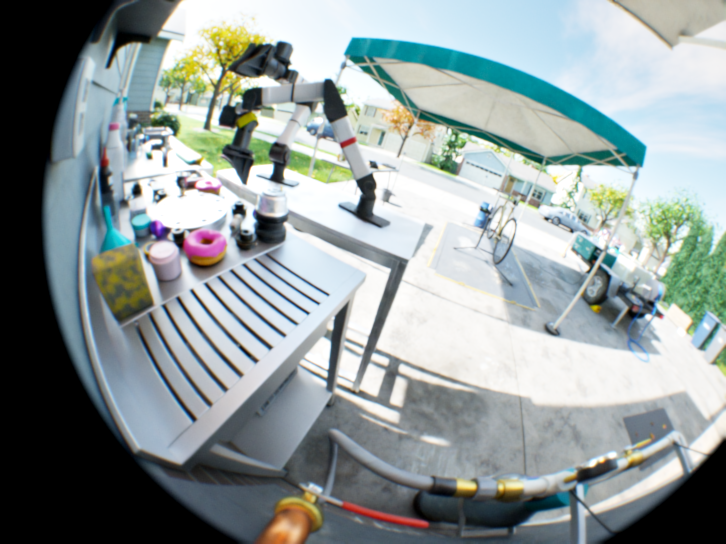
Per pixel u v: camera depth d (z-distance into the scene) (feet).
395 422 2.285
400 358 3.652
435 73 8.026
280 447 0.992
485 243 12.712
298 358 0.946
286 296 1.027
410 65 7.260
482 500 0.223
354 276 1.466
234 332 0.644
